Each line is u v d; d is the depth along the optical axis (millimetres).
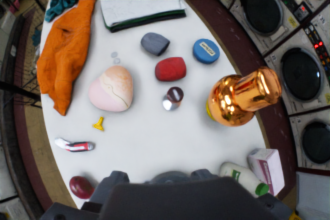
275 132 1295
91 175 382
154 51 420
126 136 412
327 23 310
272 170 293
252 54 1475
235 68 1417
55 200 1051
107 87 372
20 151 1124
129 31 481
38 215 835
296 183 1152
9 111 1117
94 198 52
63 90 367
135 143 409
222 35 1500
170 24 493
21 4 1754
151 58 461
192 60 465
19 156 1070
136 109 428
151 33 424
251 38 1448
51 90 388
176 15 491
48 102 420
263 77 191
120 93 372
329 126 591
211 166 402
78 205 354
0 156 766
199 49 439
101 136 408
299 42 766
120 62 455
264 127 1303
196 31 492
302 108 983
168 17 485
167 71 399
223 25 1538
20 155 1097
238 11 1384
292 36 823
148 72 451
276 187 282
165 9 450
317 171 736
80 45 405
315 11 381
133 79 445
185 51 471
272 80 189
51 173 1120
